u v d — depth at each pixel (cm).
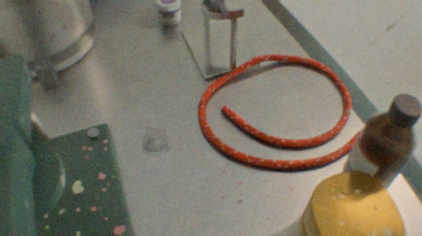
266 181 38.9
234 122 44.6
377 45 73.2
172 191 38.2
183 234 34.9
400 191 37.4
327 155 39.8
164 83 49.5
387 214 29.1
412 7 85.4
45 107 46.8
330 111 45.7
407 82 65.3
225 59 51.6
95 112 46.0
